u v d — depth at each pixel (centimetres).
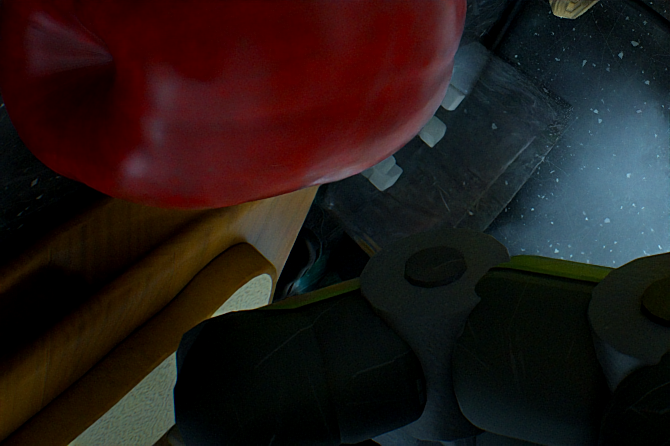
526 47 63.8
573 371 7.4
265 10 19.1
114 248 30.9
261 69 19.2
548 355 7.5
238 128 19.6
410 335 7.9
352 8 20.7
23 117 20.3
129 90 18.7
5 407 28.0
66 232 30.6
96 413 31.0
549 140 66.0
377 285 8.2
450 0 23.1
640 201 64.3
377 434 8.1
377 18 21.2
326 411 7.7
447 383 8.1
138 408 34.2
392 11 21.6
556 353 7.5
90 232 30.9
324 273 71.0
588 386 7.4
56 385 30.2
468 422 8.2
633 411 6.8
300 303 8.2
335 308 8.0
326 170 22.3
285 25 19.4
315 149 21.2
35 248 29.9
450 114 67.5
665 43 58.7
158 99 18.5
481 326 7.8
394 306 7.9
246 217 34.1
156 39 18.2
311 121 20.7
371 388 7.8
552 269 8.2
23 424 30.2
